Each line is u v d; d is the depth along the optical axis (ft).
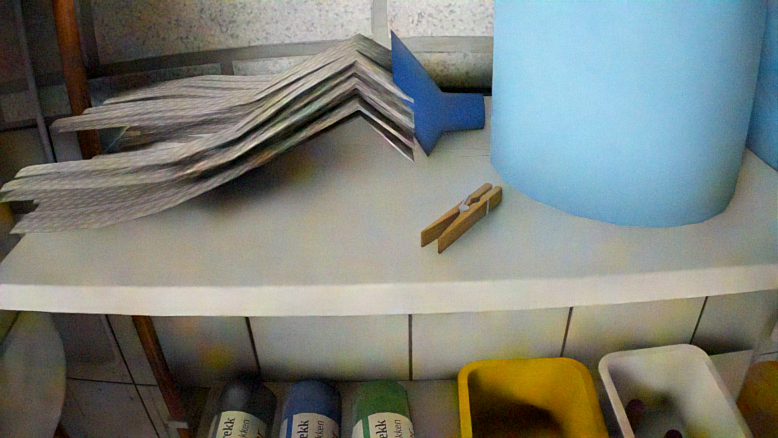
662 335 2.289
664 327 2.265
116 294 0.937
